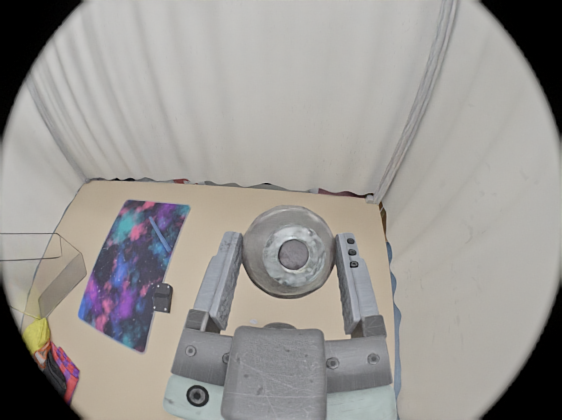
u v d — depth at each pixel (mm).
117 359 289
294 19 246
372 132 421
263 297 410
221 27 258
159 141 494
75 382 204
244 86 365
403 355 306
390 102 349
